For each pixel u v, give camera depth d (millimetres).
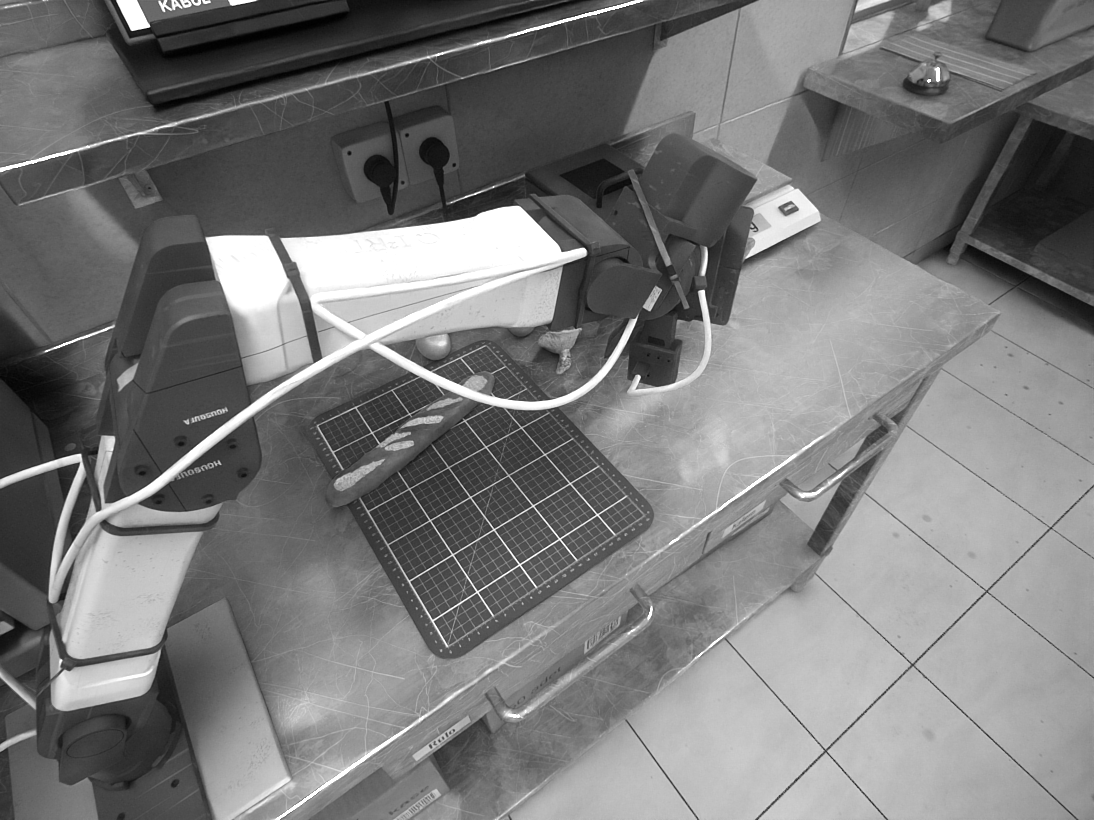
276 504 703
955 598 1552
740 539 1446
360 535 675
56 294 780
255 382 319
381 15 622
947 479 1785
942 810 1261
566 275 379
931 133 1191
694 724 1372
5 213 702
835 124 1512
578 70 1024
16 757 530
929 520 1698
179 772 511
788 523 1471
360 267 324
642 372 549
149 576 380
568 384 818
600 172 900
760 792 1286
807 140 1521
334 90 567
